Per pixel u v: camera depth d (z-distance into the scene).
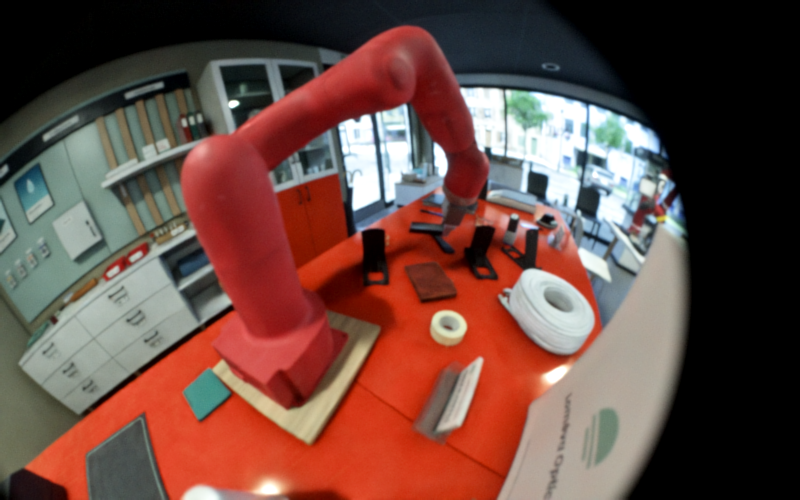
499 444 0.142
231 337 0.246
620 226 0.493
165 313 1.215
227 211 0.140
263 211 0.157
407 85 0.135
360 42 1.319
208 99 1.023
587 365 0.078
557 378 0.160
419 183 2.881
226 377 0.286
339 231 2.149
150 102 0.866
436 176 3.273
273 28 0.917
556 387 0.115
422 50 0.117
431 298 0.347
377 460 0.178
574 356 0.165
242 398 0.271
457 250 0.456
